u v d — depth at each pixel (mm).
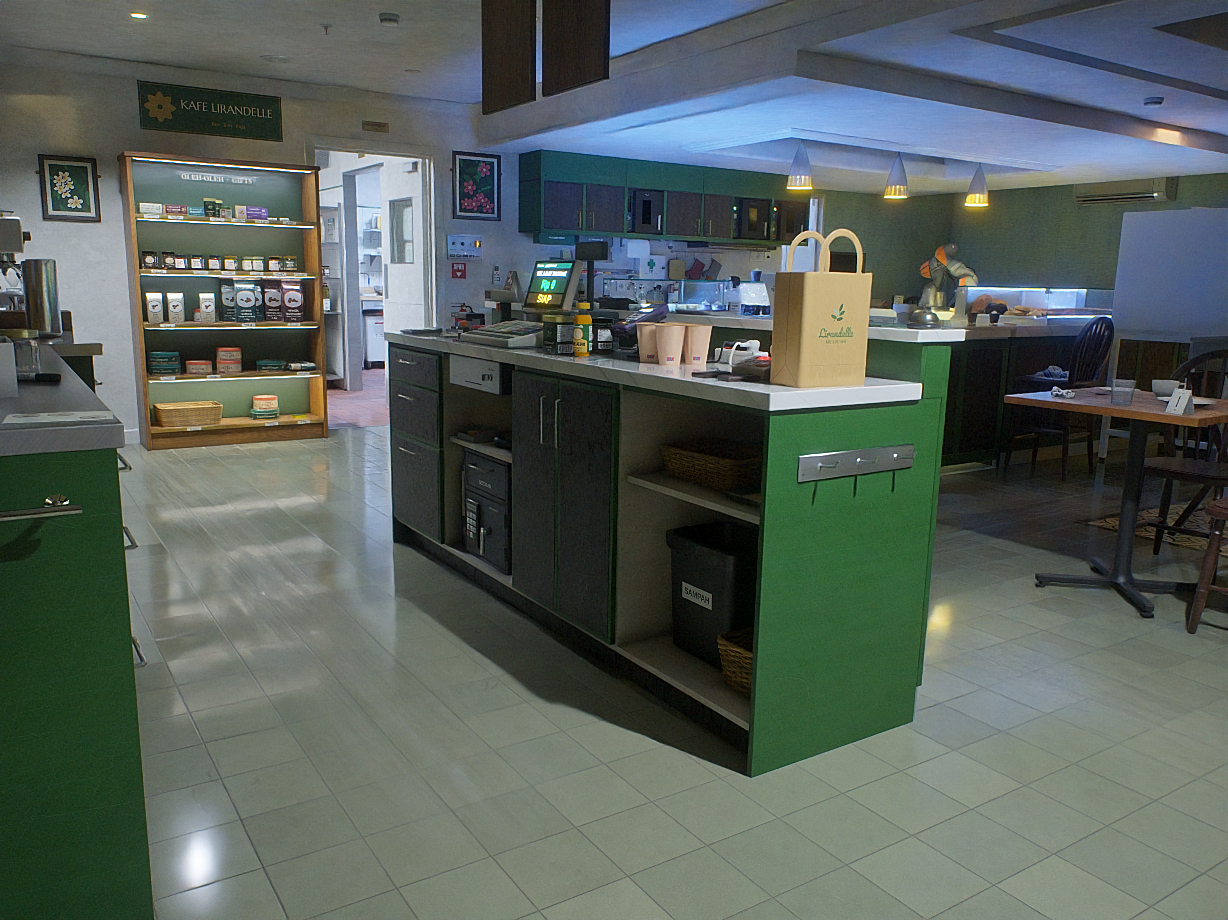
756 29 4746
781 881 1878
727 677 2489
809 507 2217
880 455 2314
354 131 6923
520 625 3232
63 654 1500
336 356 9902
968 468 6194
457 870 1892
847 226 10291
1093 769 2341
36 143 5891
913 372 2366
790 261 2234
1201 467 3902
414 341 3763
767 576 2181
